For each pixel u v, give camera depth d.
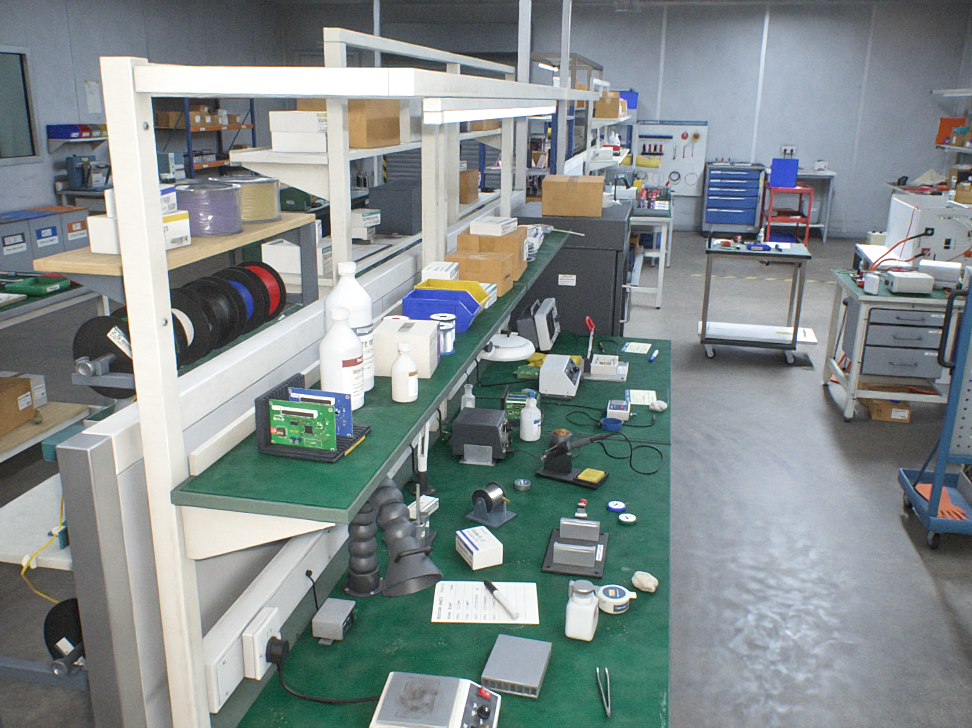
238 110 11.478
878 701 2.639
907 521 3.784
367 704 1.459
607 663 1.574
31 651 2.815
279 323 1.745
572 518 2.119
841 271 5.362
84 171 8.124
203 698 1.328
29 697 2.601
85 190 8.089
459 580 1.838
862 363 4.853
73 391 5.274
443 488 2.271
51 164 8.070
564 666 1.564
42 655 2.796
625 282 4.311
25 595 3.128
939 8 10.810
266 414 1.300
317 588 1.804
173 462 1.194
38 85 7.829
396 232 2.885
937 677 2.754
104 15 8.657
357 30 12.342
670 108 11.788
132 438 1.206
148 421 1.173
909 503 3.874
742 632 2.972
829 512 3.856
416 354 1.663
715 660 2.821
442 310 1.997
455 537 2.018
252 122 10.821
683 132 11.795
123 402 1.815
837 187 11.644
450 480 2.320
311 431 1.299
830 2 11.033
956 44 10.884
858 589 3.247
